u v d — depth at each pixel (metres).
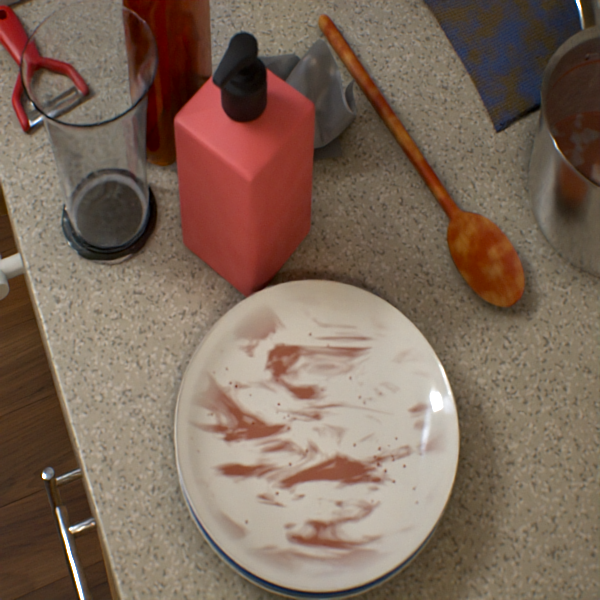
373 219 1.009
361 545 0.848
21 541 1.861
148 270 0.980
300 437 0.892
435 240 1.000
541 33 1.110
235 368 0.914
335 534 0.854
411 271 0.985
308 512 0.864
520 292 0.964
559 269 0.990
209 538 0.844
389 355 0.921
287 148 0.888
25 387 1.988
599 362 0.949
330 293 0.937
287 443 0.889
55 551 1.855
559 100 1.030
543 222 0.995
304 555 0.844
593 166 1.035
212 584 0.856
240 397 0.905
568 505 0.891
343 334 0.930
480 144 1.049
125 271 0.979
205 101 0.893
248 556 0.835
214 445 0.883
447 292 0.977
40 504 1.891
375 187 1.025
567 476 0.902
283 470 0.879
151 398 0.925
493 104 1.067
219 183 0.895
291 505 0.866
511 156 1.044
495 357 0.949
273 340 0.926
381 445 0.890
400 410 0.902
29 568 1.840
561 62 0.988
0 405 1.971
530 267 0.990
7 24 1.089
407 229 1.005
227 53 0.844
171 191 1.018
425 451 0.883
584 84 1.033
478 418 0.923
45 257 0.984
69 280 0.974
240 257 0.936
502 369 0.944
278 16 1.115
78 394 0.925
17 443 1.940
